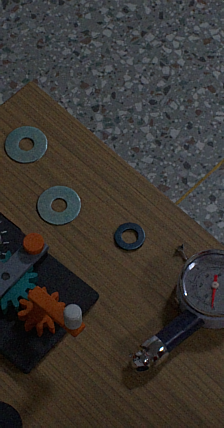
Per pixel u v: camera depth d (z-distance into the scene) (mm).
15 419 813
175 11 1930
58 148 925
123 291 866
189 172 1785
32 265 850
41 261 864
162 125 1826
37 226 892
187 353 842
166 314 857
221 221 1744
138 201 902
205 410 822
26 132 931
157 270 874
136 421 819
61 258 879
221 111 1837
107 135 1818
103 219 894
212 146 1806
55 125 935
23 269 845
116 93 1855
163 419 819
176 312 857
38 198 904
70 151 924
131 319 855
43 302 814
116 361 840
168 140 1812
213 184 1775
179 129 1822
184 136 1816
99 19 1924
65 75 1872
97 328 852
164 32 1910
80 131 932
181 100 1847
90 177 912
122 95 1853
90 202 902
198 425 817
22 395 829
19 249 852
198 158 1797
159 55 1889
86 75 1872
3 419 813
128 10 1932
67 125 935
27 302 839
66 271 863
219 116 1832
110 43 1901
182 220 893
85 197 904
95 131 1822
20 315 834
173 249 882
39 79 1869
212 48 1894
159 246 883
